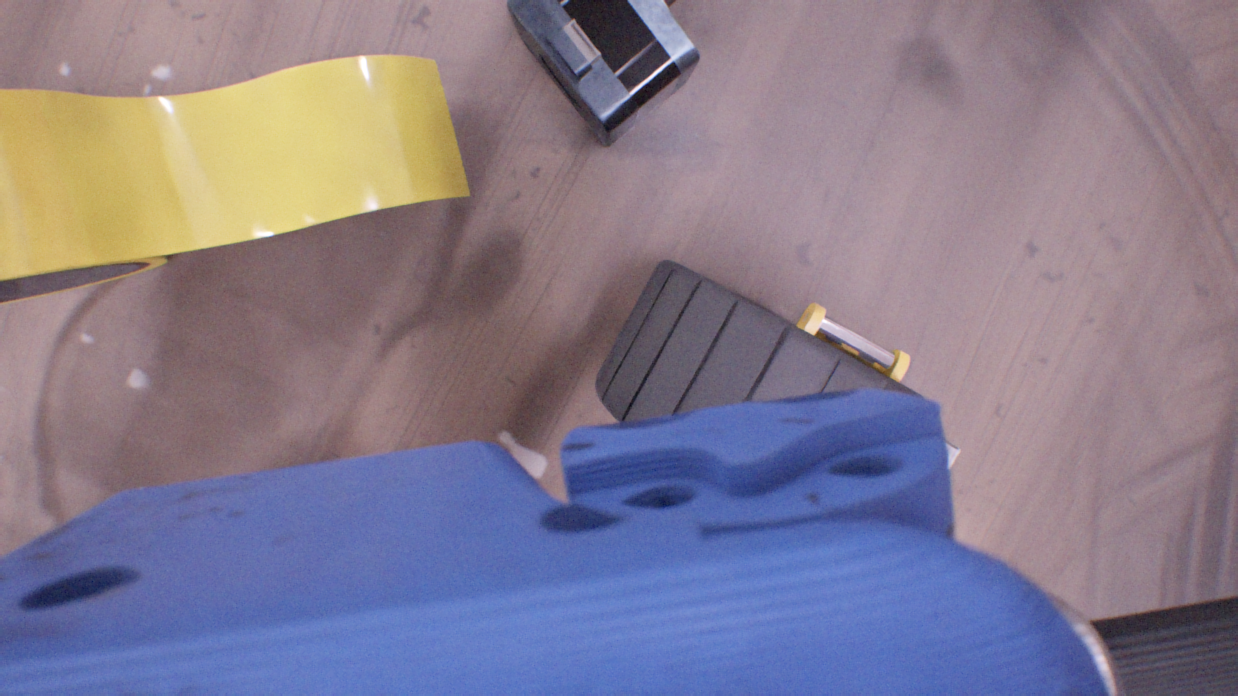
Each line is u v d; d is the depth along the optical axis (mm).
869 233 212
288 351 210
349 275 207
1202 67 208
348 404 214
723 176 208
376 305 211
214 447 213
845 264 213
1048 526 226
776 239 211
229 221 182
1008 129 209
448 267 208
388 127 185
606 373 170
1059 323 217
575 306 212
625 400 158
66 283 199
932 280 214
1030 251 214
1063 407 220
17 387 211
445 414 216
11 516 216
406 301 211
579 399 216
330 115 180
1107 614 230
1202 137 211
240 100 181
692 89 205
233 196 183
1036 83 207
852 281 213
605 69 169
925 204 211
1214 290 217
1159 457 224
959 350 217
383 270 209
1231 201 213
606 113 171
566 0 167
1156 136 210
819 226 211
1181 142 211
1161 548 228
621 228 210
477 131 203
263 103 181
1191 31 206
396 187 186
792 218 211
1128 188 212
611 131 174
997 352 218
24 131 149
